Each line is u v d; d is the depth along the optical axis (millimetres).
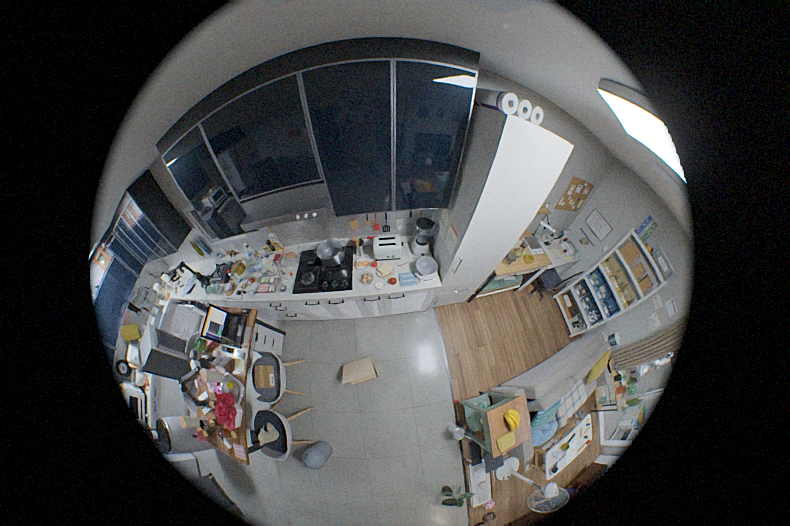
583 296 1519
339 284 1377
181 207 795
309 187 778
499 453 531
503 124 430
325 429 1143
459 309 2055
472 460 755
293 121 490
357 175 771
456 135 636
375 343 1815
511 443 551
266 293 1304
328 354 1709
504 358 1596
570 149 444
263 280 1378
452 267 1236
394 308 1760
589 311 1352
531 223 1723
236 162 539
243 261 1536
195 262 1411
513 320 1893
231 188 635
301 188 772
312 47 259
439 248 1409
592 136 641
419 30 217
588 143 721
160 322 818
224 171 545
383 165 746
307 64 313
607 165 833
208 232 1189
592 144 710
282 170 660
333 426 1179
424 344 1800
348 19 143
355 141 628
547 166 550
